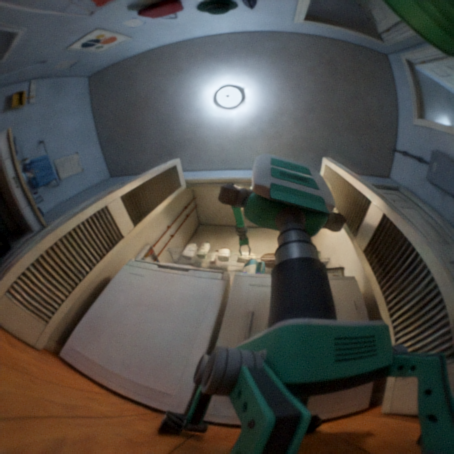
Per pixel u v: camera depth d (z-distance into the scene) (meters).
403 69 0.603
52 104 1.218
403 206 1.122
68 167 1.771
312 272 0.394
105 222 0.938
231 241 2.364
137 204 1.198
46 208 1.545
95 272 0.801
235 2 0.392
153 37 0.964
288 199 0.672
